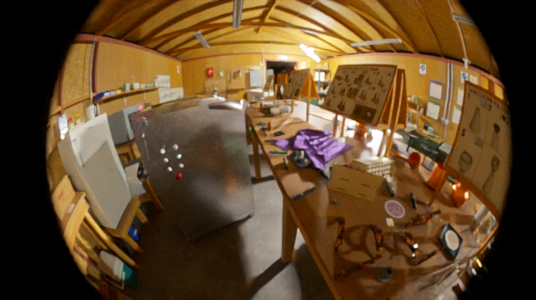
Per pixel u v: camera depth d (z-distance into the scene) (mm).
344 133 1056
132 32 767
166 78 2437
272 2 1912
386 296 130
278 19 2668
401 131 1888
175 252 853
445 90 1168
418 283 112
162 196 703
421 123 1890
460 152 174
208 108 747
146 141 563
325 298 604
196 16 1509
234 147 948
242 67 3952
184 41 2265
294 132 1055
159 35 1399
